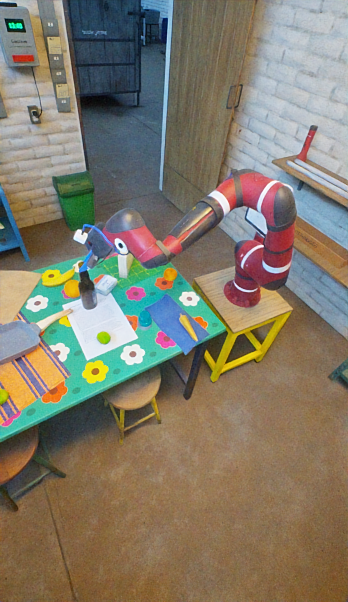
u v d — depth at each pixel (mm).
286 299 2380
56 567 1224
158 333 1144
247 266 1243
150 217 3024
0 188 2006
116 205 3127
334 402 1813
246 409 1740
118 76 4929
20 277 1281
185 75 2327
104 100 5552
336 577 1271
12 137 2221
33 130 2257
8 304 1173
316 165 1860
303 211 2088
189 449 1569
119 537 1304
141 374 1338
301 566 1286
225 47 1928
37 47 1947
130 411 1680
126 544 1290
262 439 1633
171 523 1352
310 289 2274
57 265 1357
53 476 1440
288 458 1577
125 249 864
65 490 1405
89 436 1574
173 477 1476
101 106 5300
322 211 1963
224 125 2179
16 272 1305
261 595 1215
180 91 2443
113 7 4294
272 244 973
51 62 2013
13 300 1189
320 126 1784
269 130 2101
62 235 2713
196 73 2223
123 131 4567
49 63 2014
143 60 8320
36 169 2465
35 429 1147
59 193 2451
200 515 1380
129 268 1350
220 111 2162
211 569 1257
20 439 1119
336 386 1888
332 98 1676
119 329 1142
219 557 1285
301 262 2258
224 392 1802
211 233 2917
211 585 1224
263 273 1154
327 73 1652
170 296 1269
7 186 2433
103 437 1576
